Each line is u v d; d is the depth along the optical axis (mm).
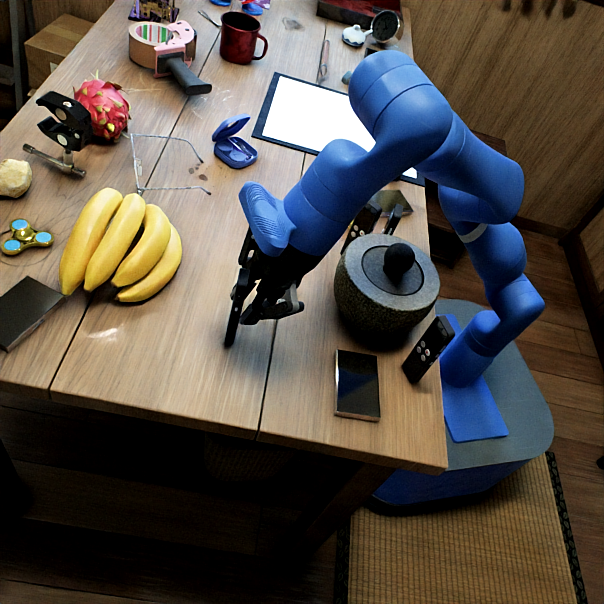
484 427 1220
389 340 784
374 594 1225
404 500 1290
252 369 695
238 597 1157
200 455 1334
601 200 2080
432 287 736
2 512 1112
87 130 766
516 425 1259
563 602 1321
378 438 676
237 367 691
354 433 672
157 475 1277
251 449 1098
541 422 1283
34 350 636
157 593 1125
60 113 740
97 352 655
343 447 658
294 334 747
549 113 1898
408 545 1316
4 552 1104
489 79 1825
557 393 1760
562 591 1338
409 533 1335
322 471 1387
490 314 1166
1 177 749
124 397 627
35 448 1248
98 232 679
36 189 800
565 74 1789
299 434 653
